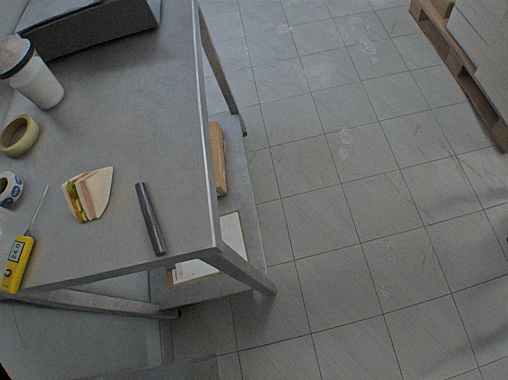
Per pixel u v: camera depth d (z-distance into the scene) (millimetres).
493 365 1094
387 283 1266
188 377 886
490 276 1248
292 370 1140
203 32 1044
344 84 1764
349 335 1186
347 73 1799
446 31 1721
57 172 537
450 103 1662
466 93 1669
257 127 1660
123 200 502
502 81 1367
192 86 608
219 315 1245
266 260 1337
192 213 485
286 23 2035
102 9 618
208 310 1256
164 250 449
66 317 694
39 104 589
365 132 1606
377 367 1127
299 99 1731
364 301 1240
